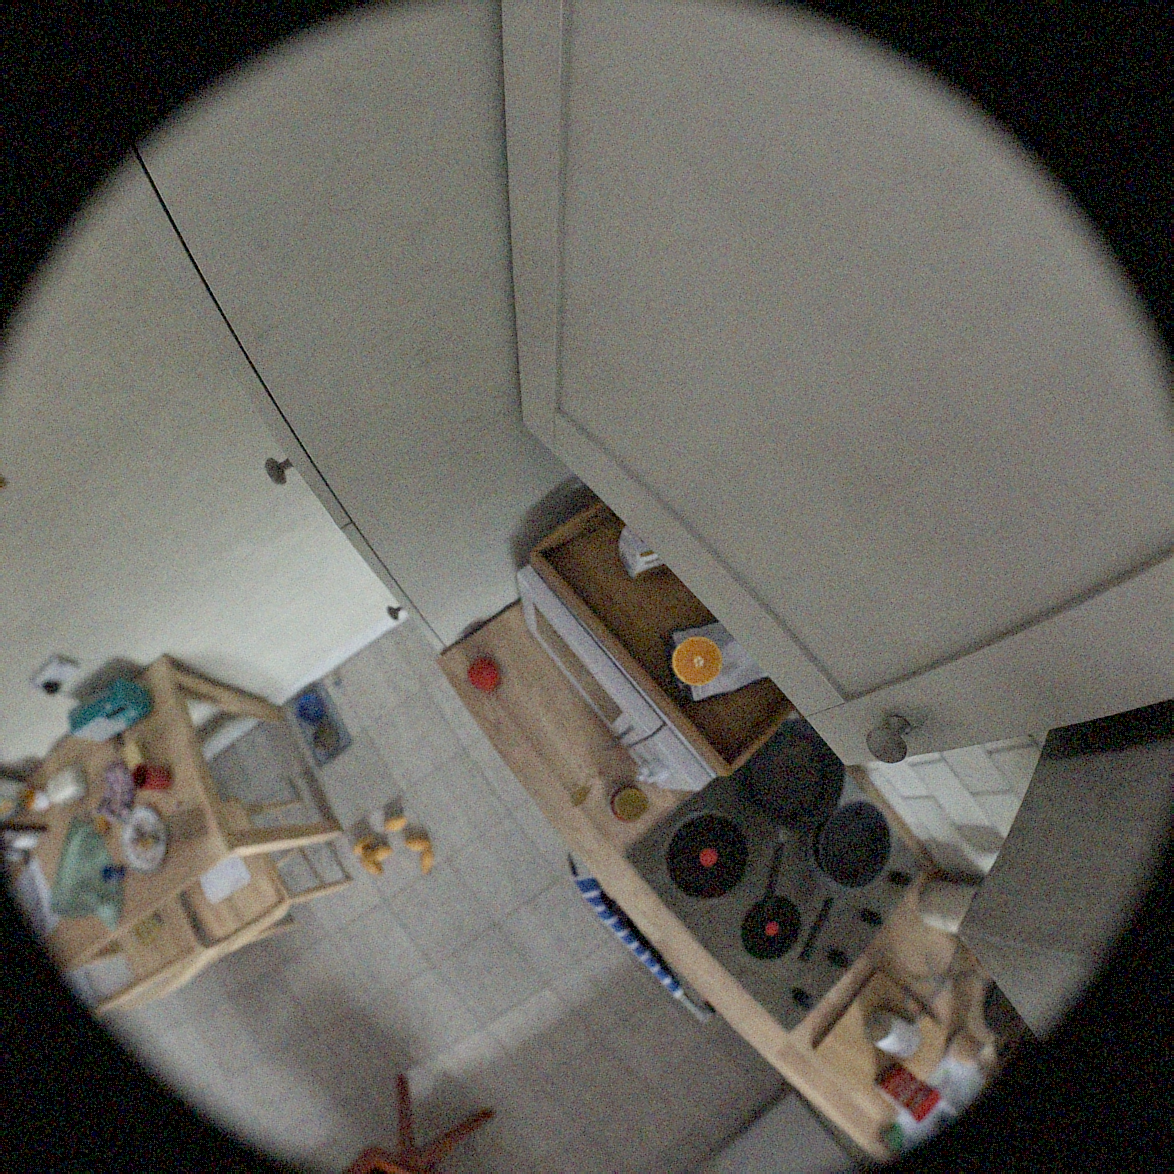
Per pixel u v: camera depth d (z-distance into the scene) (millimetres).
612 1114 1025
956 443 150
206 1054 927
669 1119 1012
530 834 1540
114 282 378
